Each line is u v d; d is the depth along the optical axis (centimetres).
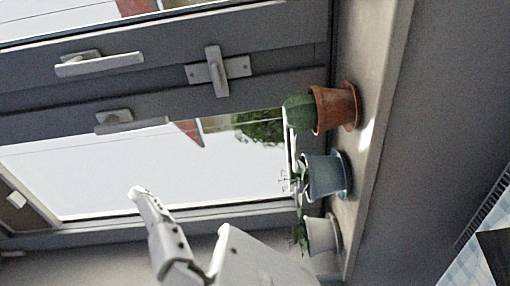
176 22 38.5
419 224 50.8
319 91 35.8
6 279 75.8
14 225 73.4
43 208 70.0
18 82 43.9
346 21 36.7
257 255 16.1
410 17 24.3
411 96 32.5
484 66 30.1
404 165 40.3
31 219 71.7
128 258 75.9
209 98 46.7
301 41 40.6
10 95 47.4
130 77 45.7
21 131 50.4
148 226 15.5
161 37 39.8
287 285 14.4
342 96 36.0
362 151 37.4
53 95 47.6
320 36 40.2
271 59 44.2
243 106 47.9
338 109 35.6
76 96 47.8
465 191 44.7
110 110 47.9
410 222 50.3
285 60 44.4
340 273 63.7
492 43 28.4
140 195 19.0
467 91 32.2
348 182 43.4
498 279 25.5
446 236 54.0
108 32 39.4
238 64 42.9
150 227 15.2
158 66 42.8
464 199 46.1
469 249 29.7
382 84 28.8
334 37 42.0
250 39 40.3
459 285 32.2
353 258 53.9
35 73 43.0
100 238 75.1
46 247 77.8
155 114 48.6
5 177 60.9
